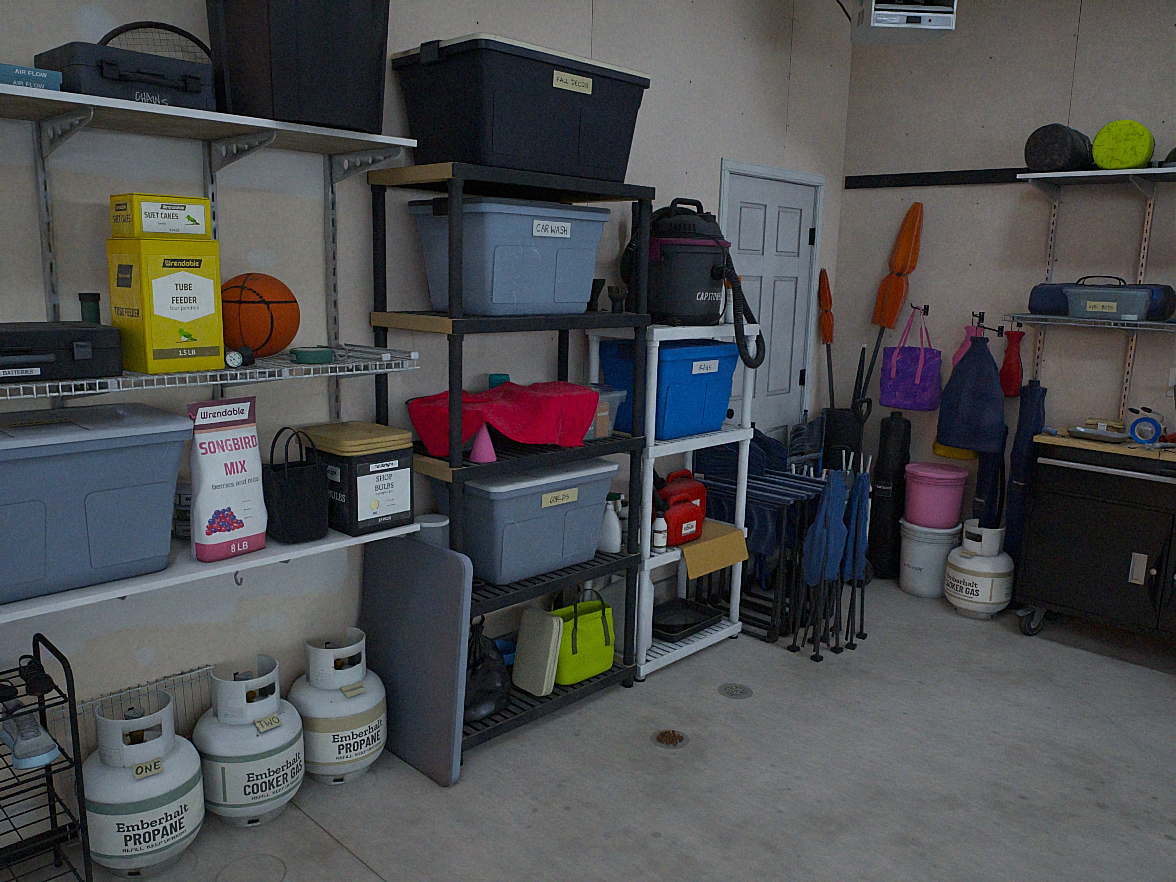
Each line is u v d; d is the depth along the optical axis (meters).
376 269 2.995
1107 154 3.853
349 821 2.706
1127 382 4.250
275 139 2.474
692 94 4.118
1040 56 4.367
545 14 3.440
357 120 2.330
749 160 4.501
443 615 2.856
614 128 3.093
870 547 5.051
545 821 2.735
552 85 2.856
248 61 2.217
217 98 2.287
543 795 2.871
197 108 2.206
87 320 2.325
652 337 3.409
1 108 2.034
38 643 2.340
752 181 4.552
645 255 3.314
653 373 3.448
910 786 2.972
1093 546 3.977
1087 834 2.729
